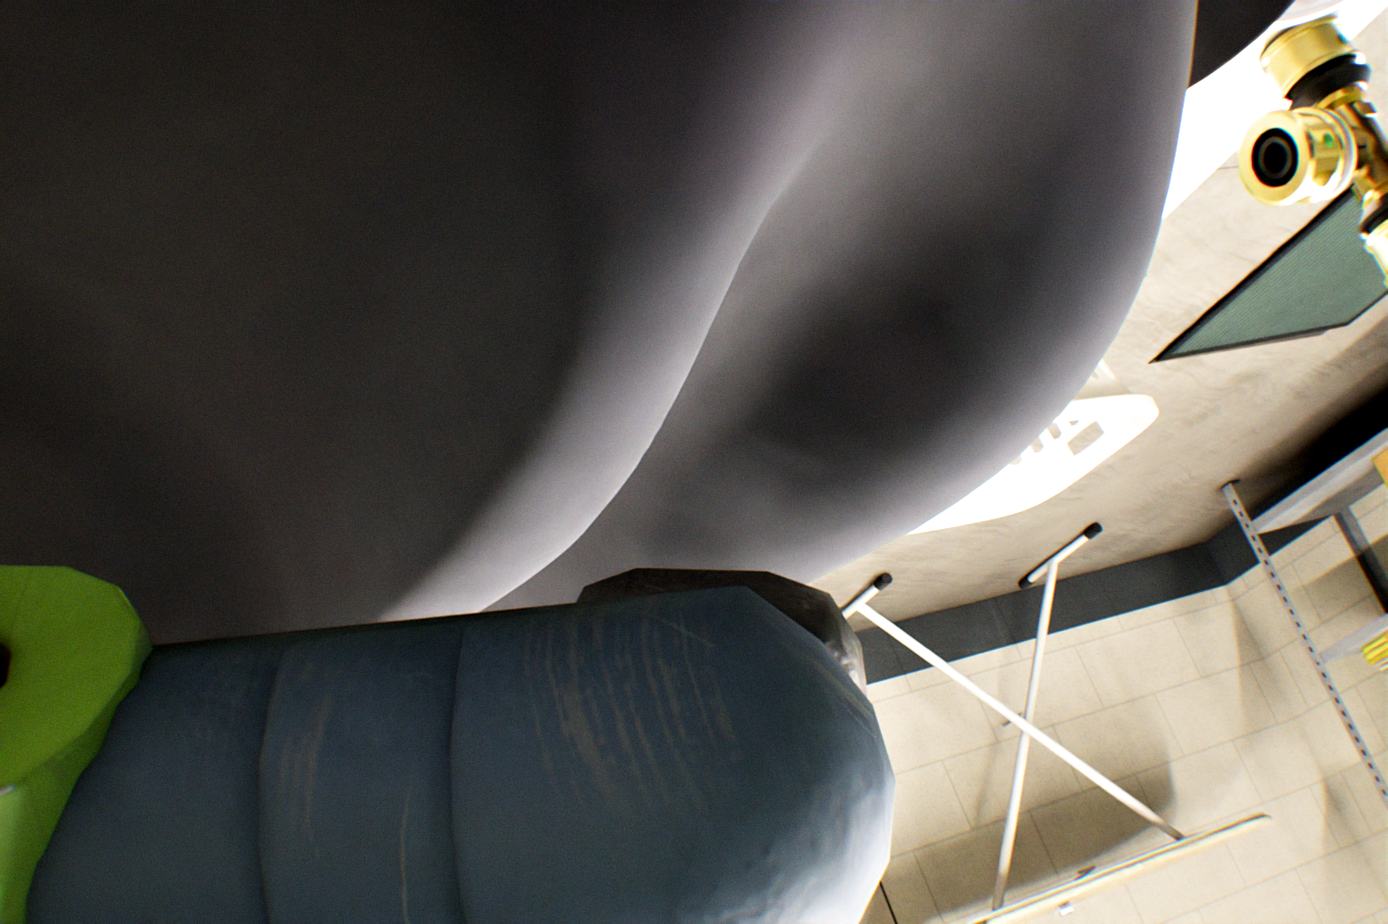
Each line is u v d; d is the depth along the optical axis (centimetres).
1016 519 451.9
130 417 17.9
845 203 15.4
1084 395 299.5
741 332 16.8
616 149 12.2
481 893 5.3
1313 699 541.8
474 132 12.5
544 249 12.5
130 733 5.5
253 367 16.0
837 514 18.0
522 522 13.8
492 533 13.9
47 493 18.8
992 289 15.8
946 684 501.4
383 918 5.3
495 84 12.2
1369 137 50.6
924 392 16.6
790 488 18.1
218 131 13.9
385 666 5.6
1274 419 460.2
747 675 5.4
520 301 12.8
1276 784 533.8
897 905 461.3
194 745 5.5
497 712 5.4
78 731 5.4
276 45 12.9
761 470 18.1
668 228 12.4
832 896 5.4
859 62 13.3
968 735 496.1
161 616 18.6
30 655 5.8
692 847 5.2
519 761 5.3
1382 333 424.9
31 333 17.5
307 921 5.3
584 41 11.9
